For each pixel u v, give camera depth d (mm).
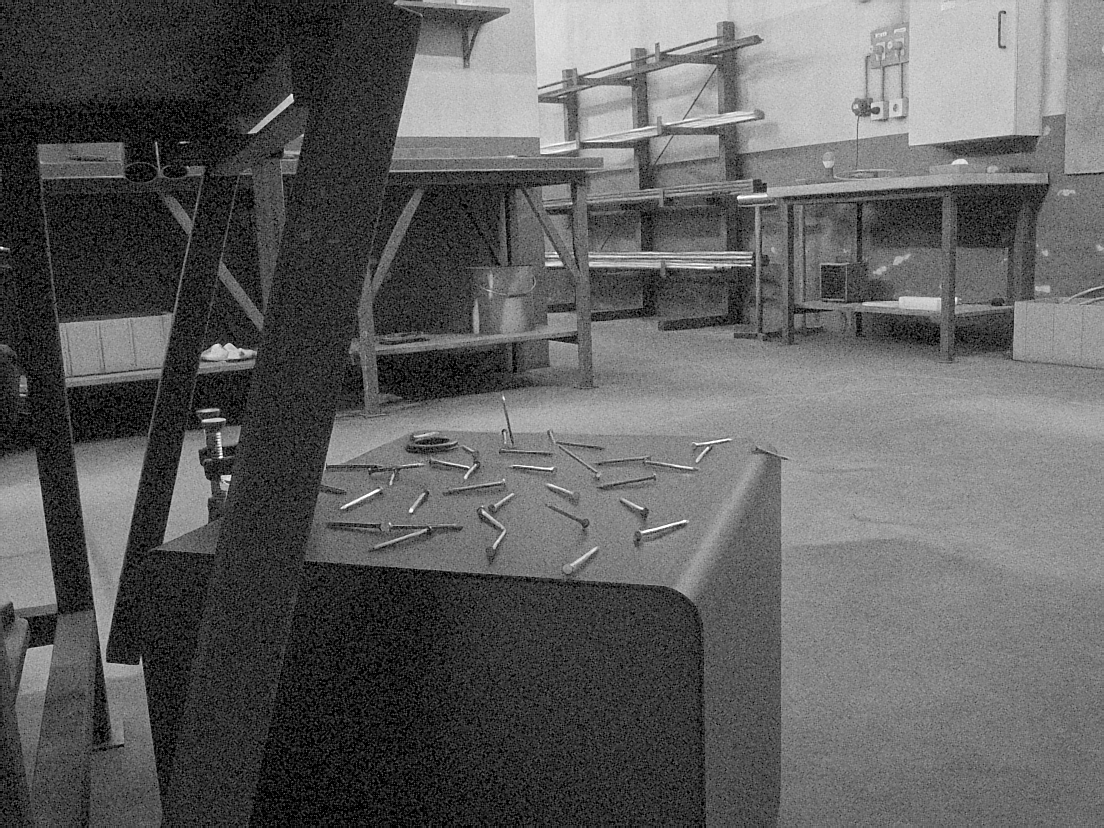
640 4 6684
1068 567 1743
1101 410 3086
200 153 984
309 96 602
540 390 3947
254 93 875
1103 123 4047
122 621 1251
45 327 1170
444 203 4264
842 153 5320
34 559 2047
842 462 2575
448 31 4171
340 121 501
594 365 4596
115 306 3696
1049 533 1932
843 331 5476
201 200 1216
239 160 953
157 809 1112
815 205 5539
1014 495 2204
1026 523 2002
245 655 521
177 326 1226
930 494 2243
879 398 3456
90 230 3621
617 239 7272
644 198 6017
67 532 1211
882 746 1182
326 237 507
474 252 4360
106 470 2853
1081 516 2029
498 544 672
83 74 964
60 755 869
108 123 1205
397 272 4204
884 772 1126
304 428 516
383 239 4156
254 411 508
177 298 1231
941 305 4196
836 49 5262
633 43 6807
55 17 722
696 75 6278
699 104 6289
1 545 2155
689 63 5850
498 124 4334
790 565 1824
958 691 1309
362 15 497
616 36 6968
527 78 4371
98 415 3717
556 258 7550
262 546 517
